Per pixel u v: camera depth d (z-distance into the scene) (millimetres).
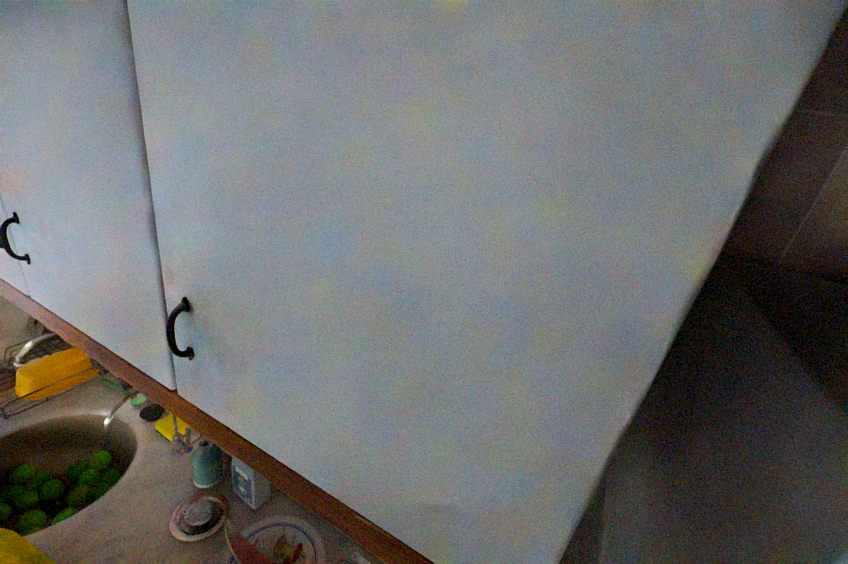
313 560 918
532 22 197
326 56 258
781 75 161
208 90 319
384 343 311
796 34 156
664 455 535
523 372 260
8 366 1361
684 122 180
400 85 240
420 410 315
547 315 240
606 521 692
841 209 592
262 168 316
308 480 431
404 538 376
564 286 230
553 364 248
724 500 353
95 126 413
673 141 185
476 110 223
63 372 1287
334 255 308
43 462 1232
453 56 220
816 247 618
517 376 263
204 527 981
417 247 270
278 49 274
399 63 236
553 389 253
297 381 381
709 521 364
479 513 319
